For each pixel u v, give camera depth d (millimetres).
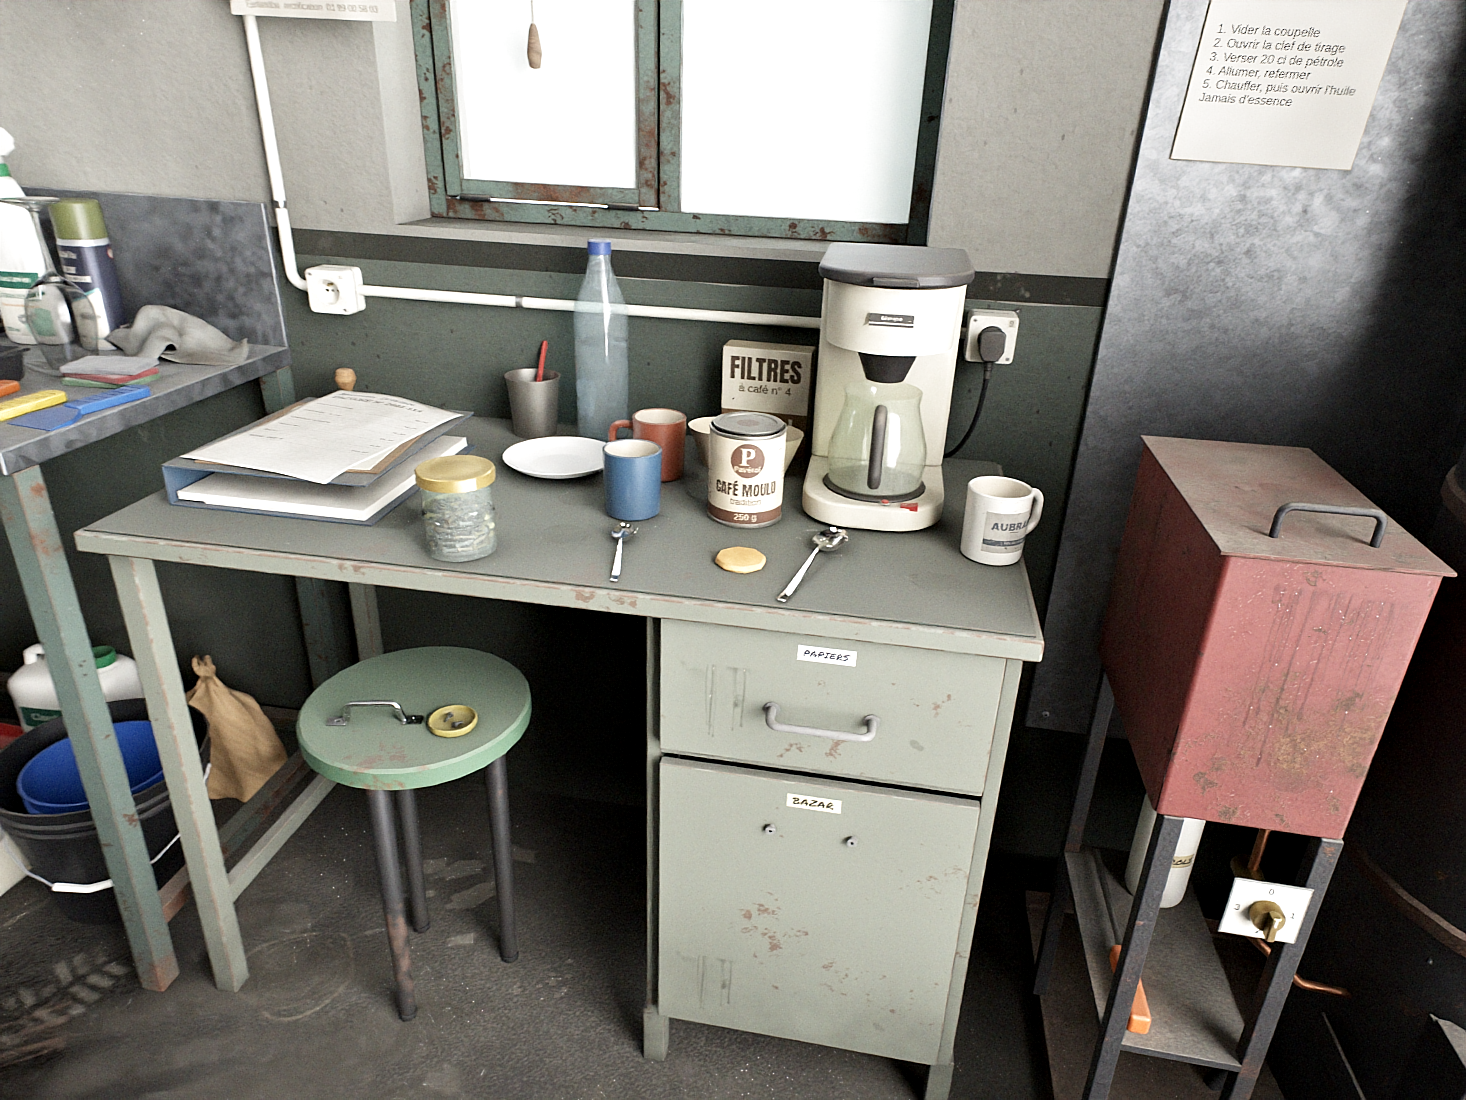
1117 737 1599
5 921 1565
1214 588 841
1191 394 1358
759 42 1402
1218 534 851
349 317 1545
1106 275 1326
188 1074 1333
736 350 1388
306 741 1218
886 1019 1227
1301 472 1009
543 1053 1374
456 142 1511
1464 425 1152
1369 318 1282
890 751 1062
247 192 1491
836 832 1121
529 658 1756
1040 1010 1432
